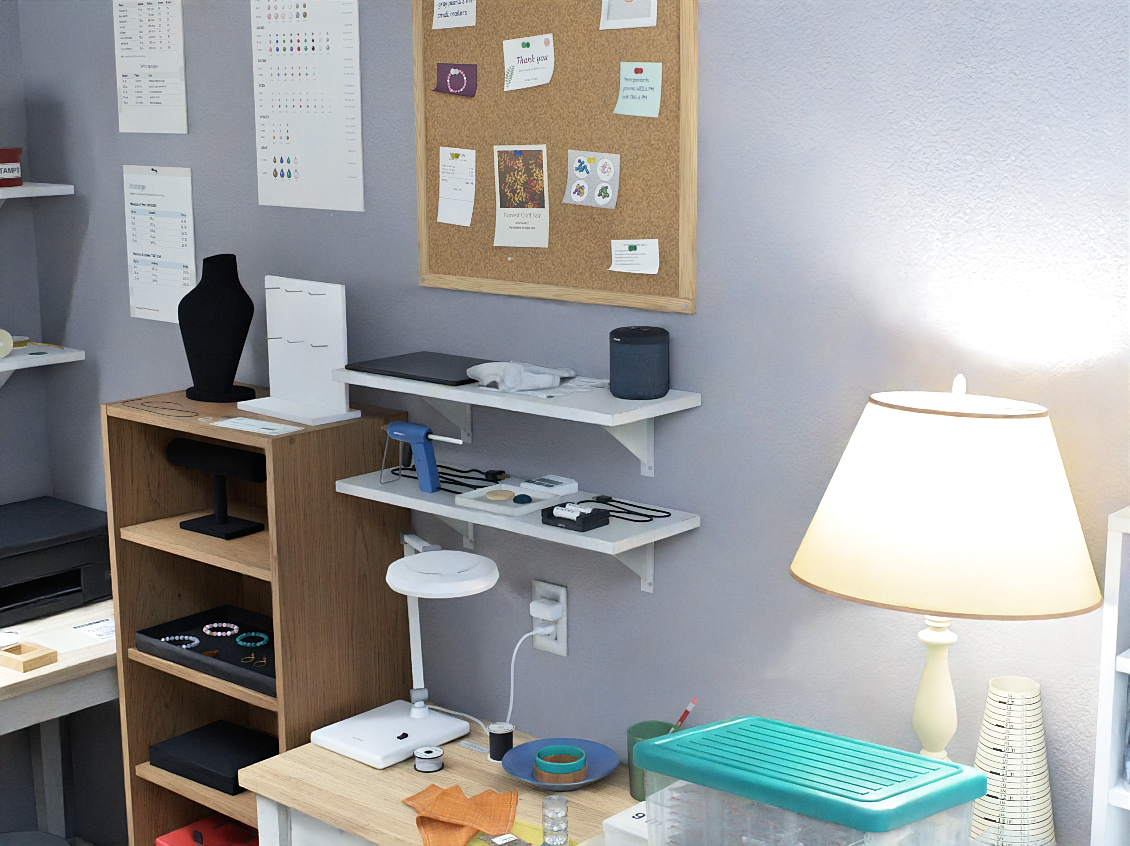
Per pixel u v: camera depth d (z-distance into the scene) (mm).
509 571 2768
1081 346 2051
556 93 2528
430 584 2382
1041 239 2064
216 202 3131
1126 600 1953
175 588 3097
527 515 2485
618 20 2421
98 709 3682
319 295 2791
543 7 2519
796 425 2346
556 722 2750
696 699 2489
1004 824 2087
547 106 2544
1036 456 1888
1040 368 2091
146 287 3310
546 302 2622
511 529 2463
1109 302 2019
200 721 3178
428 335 2809
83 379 3520
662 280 2449
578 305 2579
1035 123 2046
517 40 2562
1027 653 2163
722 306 2399
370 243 2869
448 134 2691
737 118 2332
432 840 2365
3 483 3576
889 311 2220
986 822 2099
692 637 2530
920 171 2158
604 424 2312
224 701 3215
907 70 2148
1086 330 2043
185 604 3118
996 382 2133
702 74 2360
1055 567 1865
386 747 2654
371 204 2852
